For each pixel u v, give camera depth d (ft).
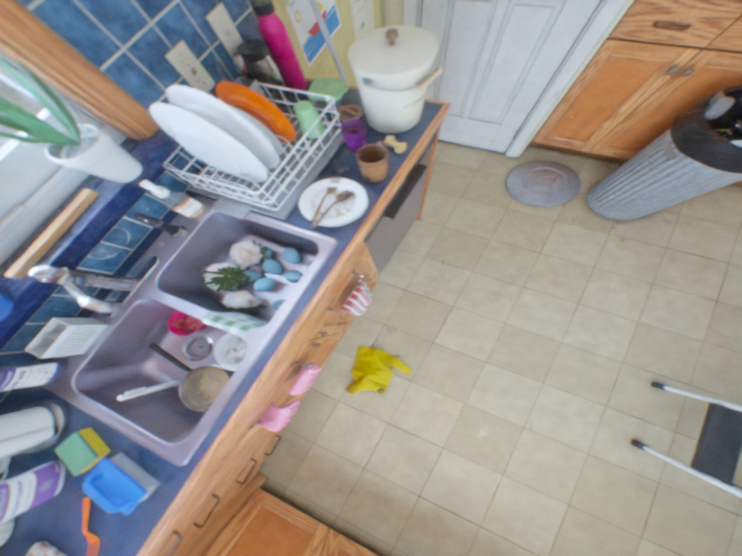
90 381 2.253
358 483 4.198
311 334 2.677
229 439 1.984
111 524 1.799
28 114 1.577
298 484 4.288
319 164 2.482
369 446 4.335
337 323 3.664
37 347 2.020
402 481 4.139
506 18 3.440
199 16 1.989
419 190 3.878
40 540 1.819
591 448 3.992
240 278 2.637
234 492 3.383
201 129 1.708
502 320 4.690
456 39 3.872
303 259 2.903
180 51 1.985
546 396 4.263
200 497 2.248
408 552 3.868
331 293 2.527
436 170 5.785
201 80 2.204
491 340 4.611
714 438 3.283
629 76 3.708
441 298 4.931
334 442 4.411
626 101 4.020
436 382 4.510
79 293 1.545
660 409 4.040
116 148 1.776
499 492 3.958
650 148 3.826
